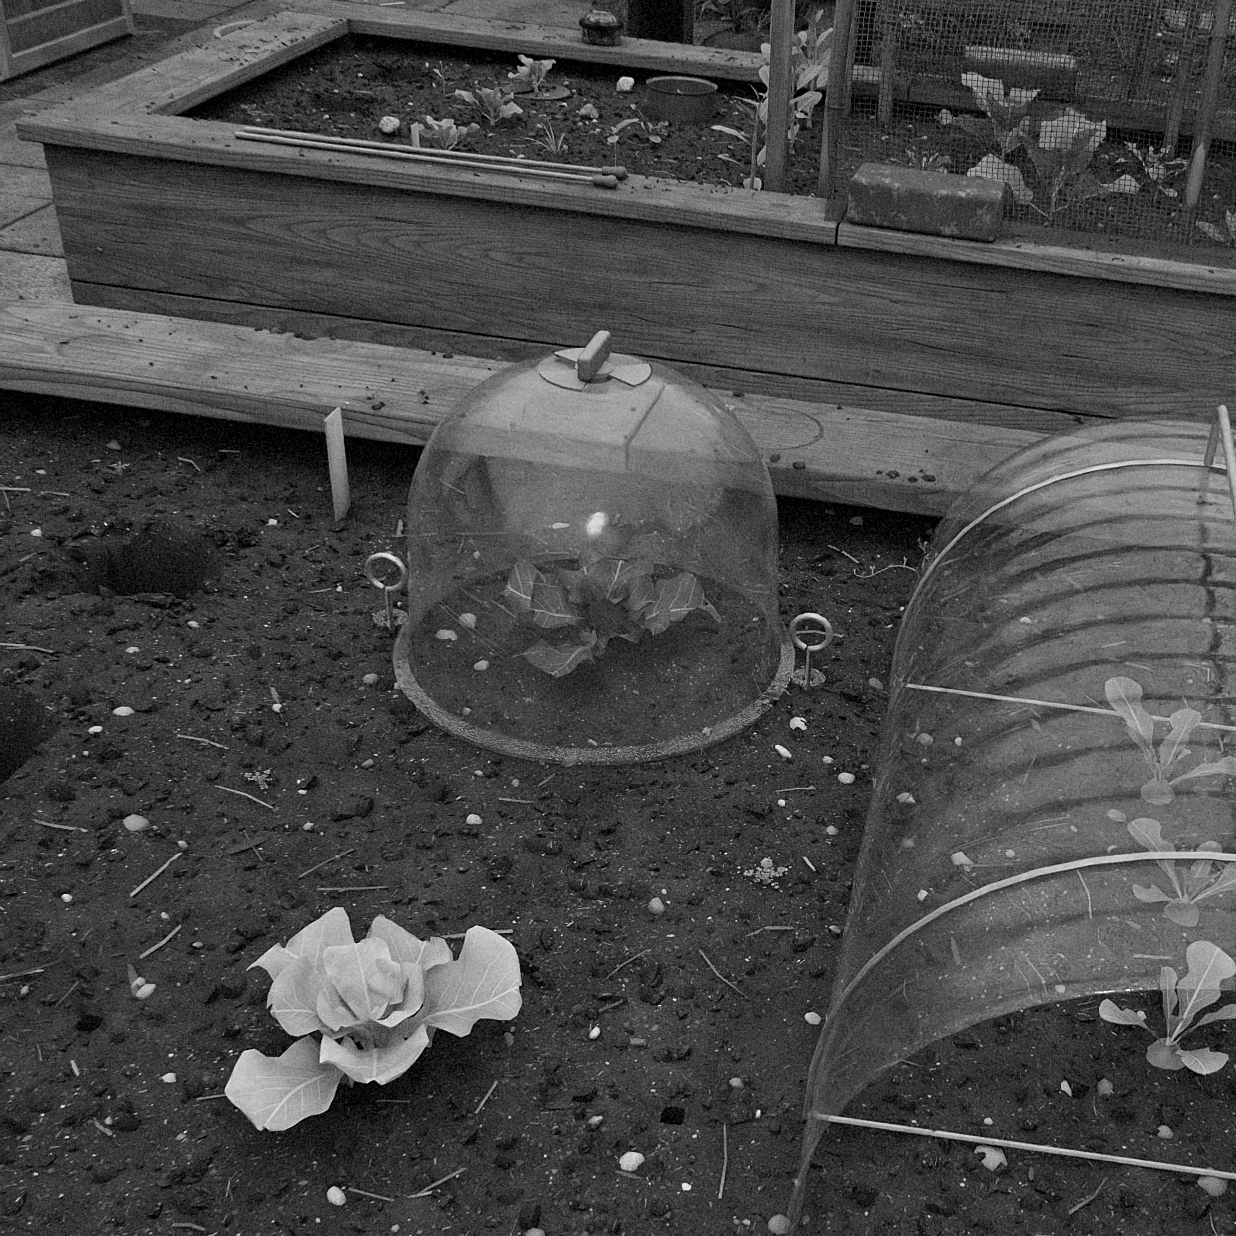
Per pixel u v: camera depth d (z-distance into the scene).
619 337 2.468
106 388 1.280
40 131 2.379
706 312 2.429
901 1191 0.761
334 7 3.189
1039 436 1.333
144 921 0.870
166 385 1.272
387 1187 0.738
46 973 0.826
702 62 3.091
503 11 5.447
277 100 2.807
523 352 2.501
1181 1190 0.773
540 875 0.924
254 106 2.764
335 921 0.803
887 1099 0.805
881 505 1.253
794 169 2.751
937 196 2.279
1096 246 2.340
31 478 1.262
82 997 0.816
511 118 2.854
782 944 0.900
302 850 0.926
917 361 2.431
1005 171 2.658
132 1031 0.799
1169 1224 0.756
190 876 0.902
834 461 1.257
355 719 1.041
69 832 0.916
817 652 1.158
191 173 2.409
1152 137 3.116
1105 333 2.372
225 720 1.026
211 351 1.325
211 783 0.975
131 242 2.481
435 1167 0.750
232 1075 0.735
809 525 1.314
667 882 0.931
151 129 2.403
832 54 2.356
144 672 1.057
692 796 1.002
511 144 2.719
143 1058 0.787
